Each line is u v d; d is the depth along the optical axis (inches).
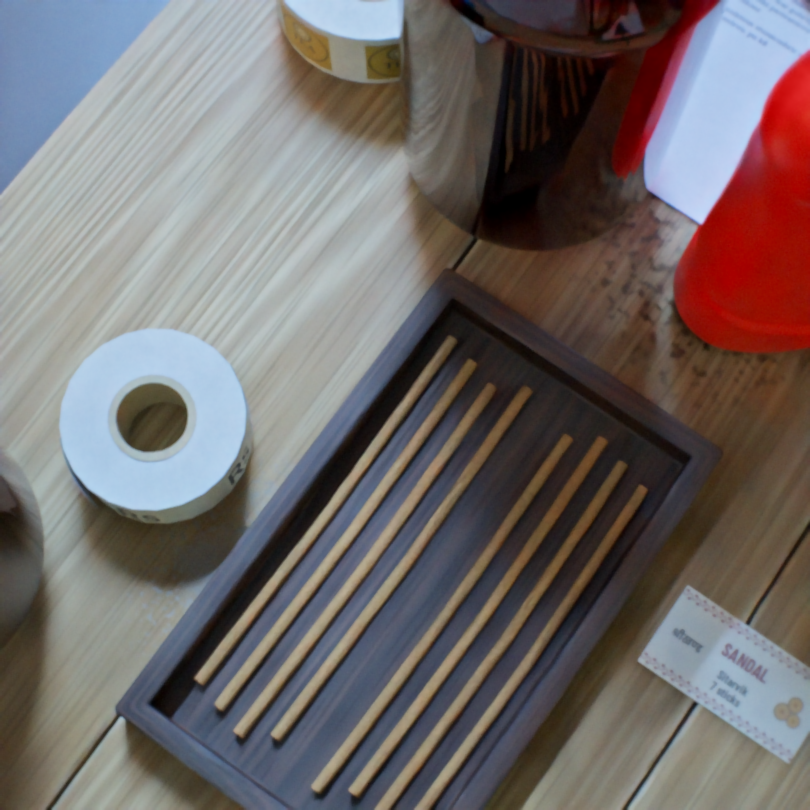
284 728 16.59
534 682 16.87
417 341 17.59
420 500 17.50
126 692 16.40
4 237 18.74
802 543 17.58
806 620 17.28
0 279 18.57
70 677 17.11
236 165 19.02
